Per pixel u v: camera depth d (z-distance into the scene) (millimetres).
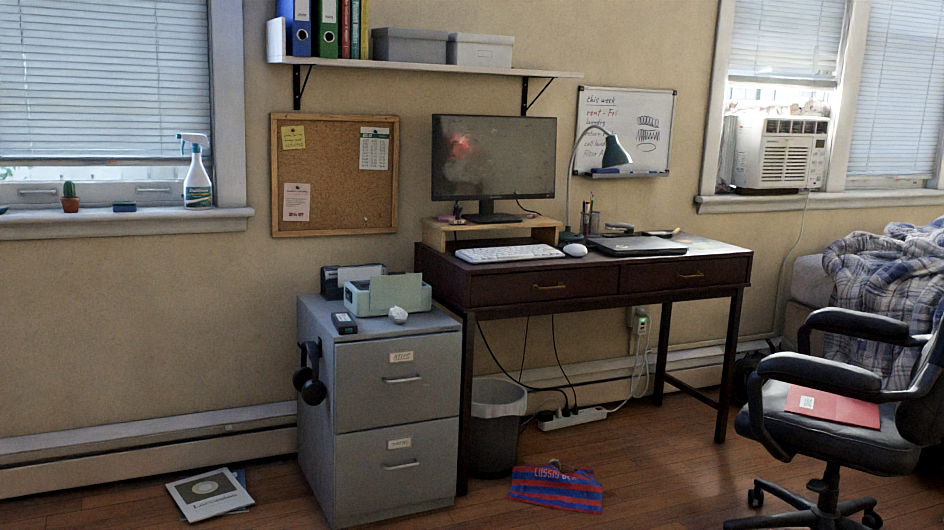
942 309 2842
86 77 2347
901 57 3838
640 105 3195
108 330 2510
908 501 2718
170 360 2615
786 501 2472
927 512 2650
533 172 2818
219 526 2380
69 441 2495
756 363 3420
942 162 4094
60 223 2360
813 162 3535
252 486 2621
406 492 2449
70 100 2344
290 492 2594
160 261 2533
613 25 3070
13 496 2436
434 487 2490
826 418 2129
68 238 2402
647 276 2745
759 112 3533
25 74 2278
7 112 2281
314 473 2569
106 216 2381
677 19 3193
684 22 3212
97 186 2458
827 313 2493
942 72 3996
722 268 2891
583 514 2540
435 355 2386
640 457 2957
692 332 3609
